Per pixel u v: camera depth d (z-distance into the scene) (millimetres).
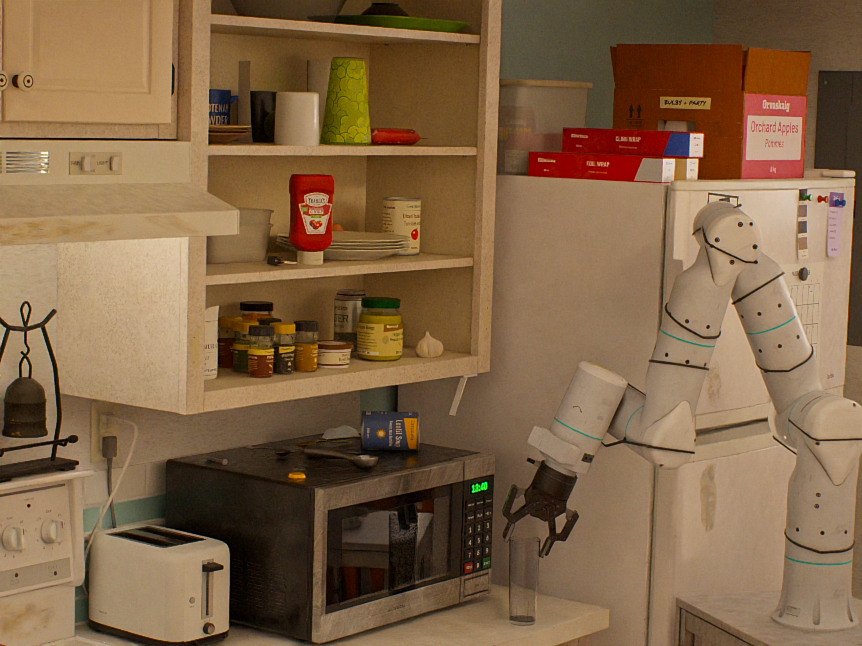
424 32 3747
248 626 3610
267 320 3625
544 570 4009
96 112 3103
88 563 3592
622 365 3861
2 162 2943
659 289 3801
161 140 3272
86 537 3576
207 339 3468
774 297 3571
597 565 3927
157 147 3189
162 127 3245
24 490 3385
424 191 4023
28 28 2981
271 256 3591
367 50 4085
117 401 3407
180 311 3296
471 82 3931
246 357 3579
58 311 3488
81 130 3108
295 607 3486
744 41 5121
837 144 4968
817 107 4996
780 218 3987
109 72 3117
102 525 3611
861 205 4931
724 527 3933
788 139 4222
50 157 3015
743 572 4001
